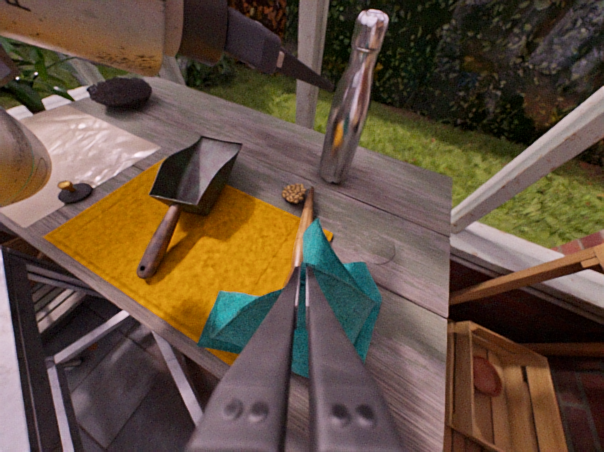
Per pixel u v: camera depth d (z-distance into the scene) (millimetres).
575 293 580
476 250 642
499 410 738
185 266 292
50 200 347
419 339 264
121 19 95
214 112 568
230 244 318
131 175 398
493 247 654
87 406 803
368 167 474
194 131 505
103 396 823
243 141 496
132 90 527
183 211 349
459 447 678
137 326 977
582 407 641
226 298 258
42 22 87
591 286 598
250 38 139
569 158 401
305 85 534
